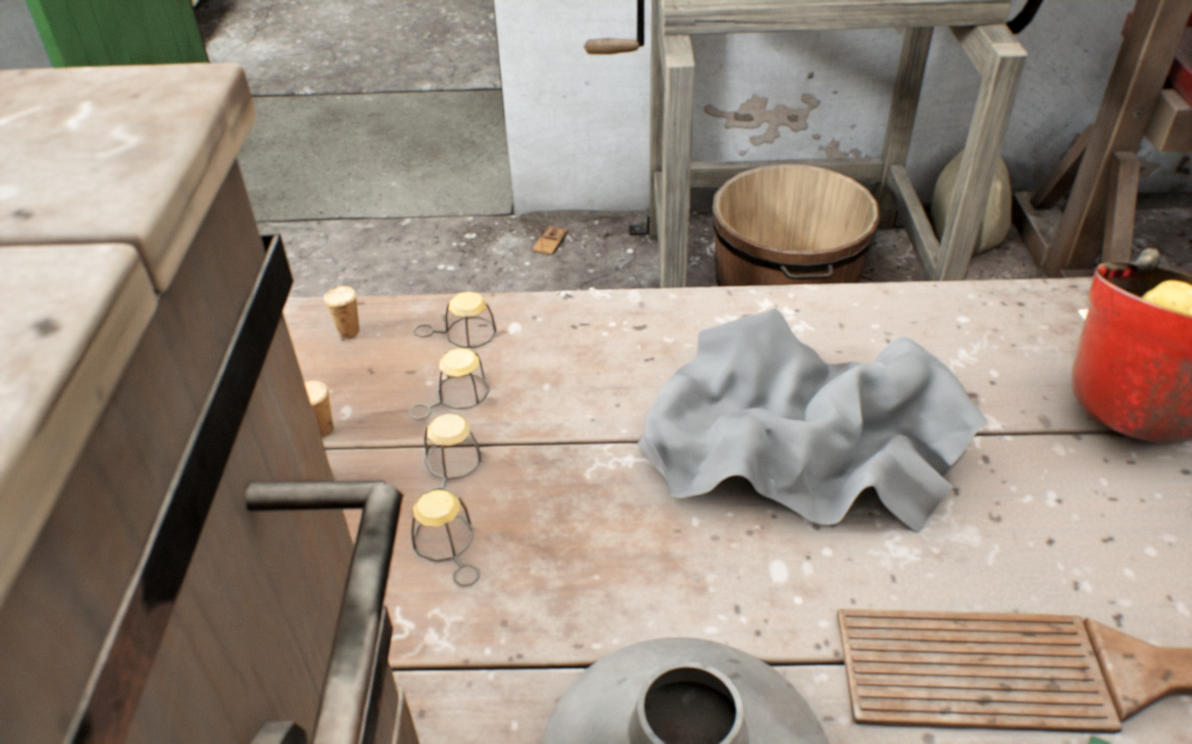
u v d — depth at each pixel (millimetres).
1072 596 529
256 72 3026
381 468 617
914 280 2130
